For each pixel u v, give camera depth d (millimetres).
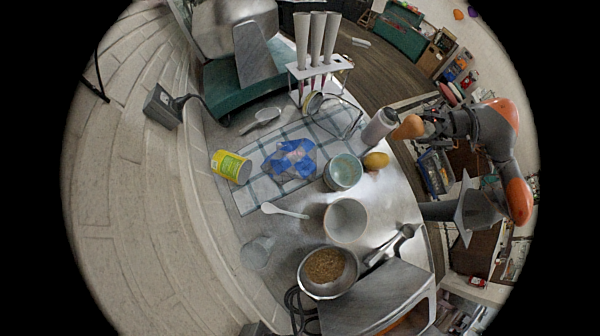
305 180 399
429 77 1781
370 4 1468
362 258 349
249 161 367
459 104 1480
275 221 376
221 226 318
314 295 267
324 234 368
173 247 140
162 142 200
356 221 314
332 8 2355
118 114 69
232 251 301
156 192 152
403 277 219
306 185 396
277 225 374
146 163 143
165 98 176
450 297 673
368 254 351
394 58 1879
